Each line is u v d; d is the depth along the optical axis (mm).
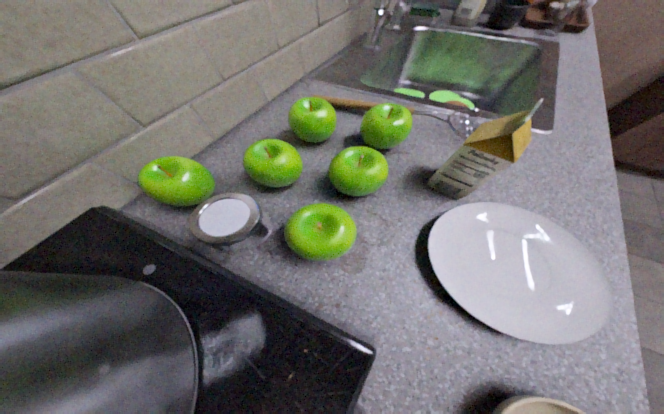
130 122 231
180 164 225
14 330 72
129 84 214
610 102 1349
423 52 658
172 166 229
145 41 209
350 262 232
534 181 292
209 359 136
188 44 240
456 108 385
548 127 350
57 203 213
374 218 262
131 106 224
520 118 186
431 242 225
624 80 1237
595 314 187
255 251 240
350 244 188
